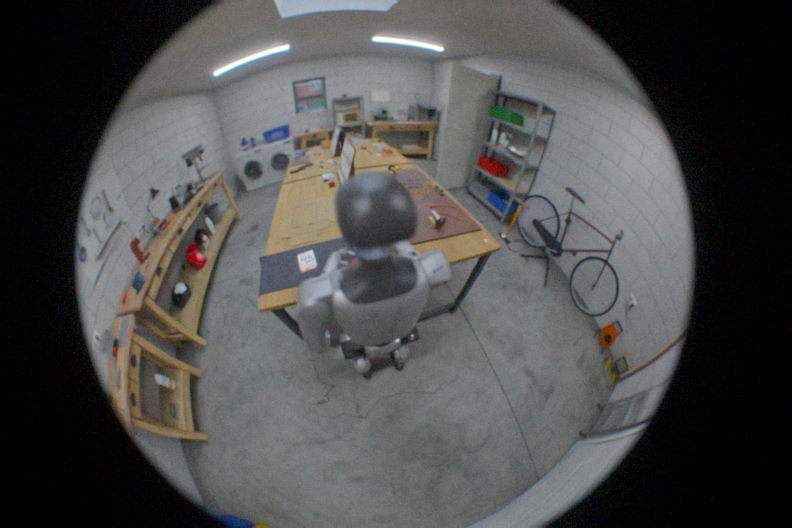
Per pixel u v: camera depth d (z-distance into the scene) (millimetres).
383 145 1991
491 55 1364
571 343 1153
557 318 1365
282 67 1932
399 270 346
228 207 2799
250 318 1406
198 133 1564
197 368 967
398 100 3230
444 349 1294
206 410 733
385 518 371
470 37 1001
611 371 732
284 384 1071
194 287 1284
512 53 1019
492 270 1805
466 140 2373
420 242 892
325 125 3249
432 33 1134
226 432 669
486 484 499
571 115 933
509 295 1592
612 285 1013
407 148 3788
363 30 1133
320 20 707
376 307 339
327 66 2251
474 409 960
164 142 849
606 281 1102
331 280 360
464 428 873
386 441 848
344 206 216
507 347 1254
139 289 483
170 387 546
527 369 1096
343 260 819
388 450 802
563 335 1230
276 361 1183
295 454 712
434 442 827
